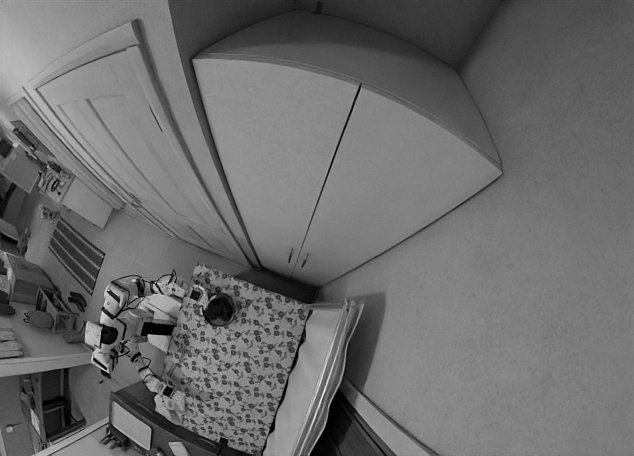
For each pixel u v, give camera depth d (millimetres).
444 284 370
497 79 247
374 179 410
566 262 114
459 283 325
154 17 118
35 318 667
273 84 263
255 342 1194
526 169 199
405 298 506
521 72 168
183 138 413
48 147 622
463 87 361
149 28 134
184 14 142
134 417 727
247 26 295
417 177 358
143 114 340
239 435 943
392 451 257
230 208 757
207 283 1257
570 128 95
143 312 1097
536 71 128
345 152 367
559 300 113
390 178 390
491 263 257
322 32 310
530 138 184
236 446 903
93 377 1205
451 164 294
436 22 314
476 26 252
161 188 794
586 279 79
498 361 174
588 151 73
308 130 341
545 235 156
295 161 434
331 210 586
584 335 62
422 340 370
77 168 1068
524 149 201
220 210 811
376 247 723
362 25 405
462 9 226
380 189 433
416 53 379
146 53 179
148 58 190
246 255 1546
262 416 1027
